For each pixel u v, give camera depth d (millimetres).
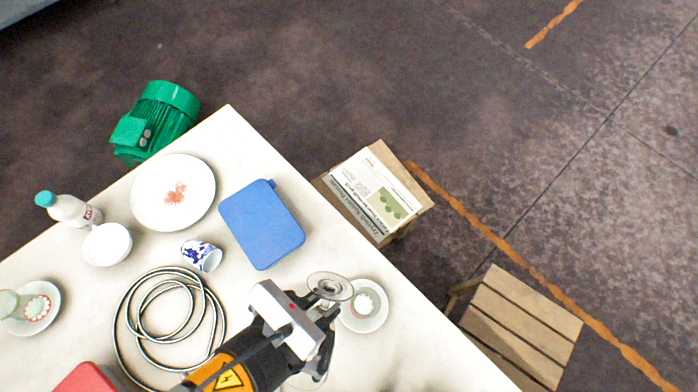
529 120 1867
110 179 1664
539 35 2106
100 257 781
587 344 1446
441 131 1824
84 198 1624
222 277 790
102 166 1689
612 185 1733
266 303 371
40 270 784
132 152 1460
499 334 1023
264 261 743
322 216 853
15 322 731
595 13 2191
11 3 1809
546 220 1652
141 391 700
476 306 1055
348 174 1205
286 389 709
